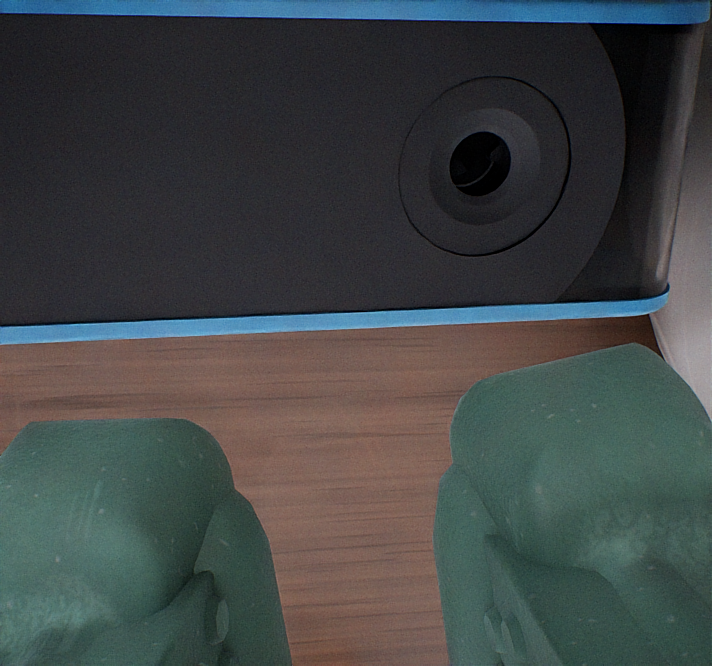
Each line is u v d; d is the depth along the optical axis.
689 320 0.262
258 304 0.205
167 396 0.281
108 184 0.194
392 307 0.211
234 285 0.203
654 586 0.095
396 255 0.208
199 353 0.280
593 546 0.098
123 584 0.099
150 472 0.103
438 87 0.202
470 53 0.202
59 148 0.190
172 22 0.189
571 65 0.207
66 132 0.190
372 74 0.199
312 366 0.287
